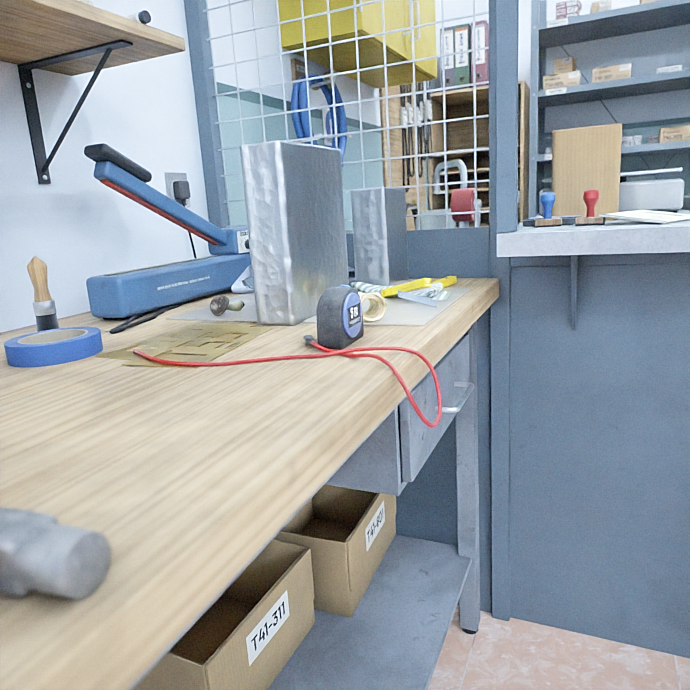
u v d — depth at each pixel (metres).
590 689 1.129
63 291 1.027
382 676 0.945
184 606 0.283
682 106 2.915
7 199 0.924
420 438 0.820
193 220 1.111
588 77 3.054
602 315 1.099
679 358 1.063
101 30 0.792
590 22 2.666
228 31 1.448
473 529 1.223
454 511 1.330
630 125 3.027
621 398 1.121
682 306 1.041
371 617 1.082
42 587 0.247
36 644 0.227
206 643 1.039
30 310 0.969
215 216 1.388
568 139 1.064
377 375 0.552
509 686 1.149
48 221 0.994
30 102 0.950
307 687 0.934
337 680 0.943
